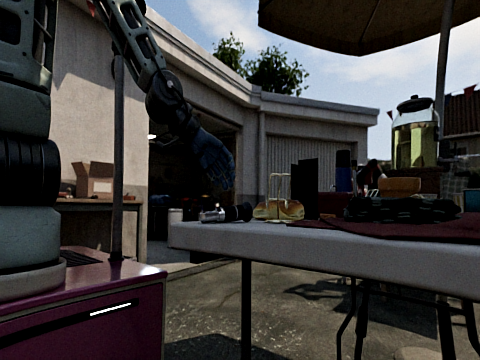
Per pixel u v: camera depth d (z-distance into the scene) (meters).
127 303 0.738
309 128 6.547
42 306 0.616
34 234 0.640
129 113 3.673
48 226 0.665
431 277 0.363
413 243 0.377
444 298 1.804
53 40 0.725
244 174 5.967
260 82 18.140
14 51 0.641
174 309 2.747
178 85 0.699
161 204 8.063
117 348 0.721
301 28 2.819
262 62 18.087
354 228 0.505
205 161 0.753
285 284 3.702
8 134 0.644
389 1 2.733
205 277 3.948
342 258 0.419
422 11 2.771
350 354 2.027
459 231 0.466
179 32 4.092
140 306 0.764
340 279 4.086
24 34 0.644
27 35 0.645
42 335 0.614
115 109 0.992
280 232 0.478
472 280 0.346
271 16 2.673
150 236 8.911
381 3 2.759
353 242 0.411
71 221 3.084
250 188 6.008
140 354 0.764
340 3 2.662
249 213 0.719
